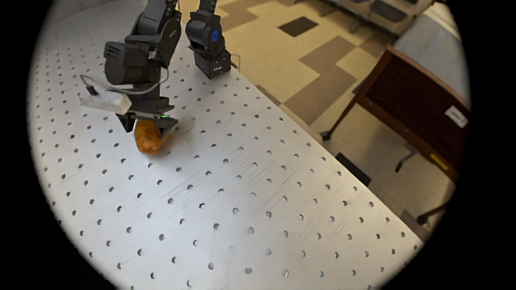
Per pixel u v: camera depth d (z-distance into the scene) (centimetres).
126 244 34.2
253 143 50.6
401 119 98.0
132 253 33.4
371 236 38.3
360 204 42.6
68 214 35.4
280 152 49.6
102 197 39.1
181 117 53.9
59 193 37.7
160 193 41.2
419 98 85.7
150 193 40.9
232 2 290.4
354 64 218.1
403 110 94.9
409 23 238.6
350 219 40.5
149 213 38.8
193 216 39.0
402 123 98.5
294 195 43.3
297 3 307.2
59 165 41.8
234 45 221.5
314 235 38.3
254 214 40.2
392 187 131.5
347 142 153.2
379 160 144.8
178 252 34.6
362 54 232.7
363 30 272.7
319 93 184.5
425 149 93.4
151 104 38.8
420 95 84.7
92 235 34.0
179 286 31.0
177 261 34.5
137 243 34.6
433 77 77.1
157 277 31.4
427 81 79.4
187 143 50.5
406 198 126.5
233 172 45.5
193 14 49.9
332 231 38.9
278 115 56.9
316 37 246.4
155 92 40.5
